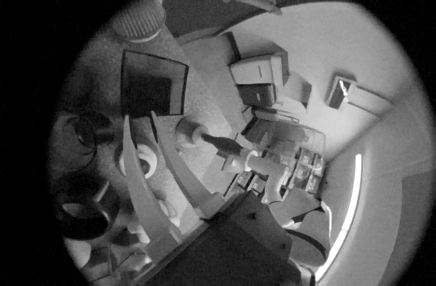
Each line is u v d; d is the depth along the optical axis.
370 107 0.418
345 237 0.480
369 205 0.390
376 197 0.339
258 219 0.063
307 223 0.147
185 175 0.056
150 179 0.139
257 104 1.417
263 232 0.059
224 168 0.461
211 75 0.822
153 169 0.102
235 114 1.542
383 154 0.350
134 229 0.072
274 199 0.379
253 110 1.698
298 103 1.194
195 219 1.655
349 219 0.550
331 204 1.119
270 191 0.428
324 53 0.372
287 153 1.486
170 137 0.156
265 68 0.735
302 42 0.394
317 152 1.917
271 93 1.106
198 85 0.151
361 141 0.759
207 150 0.264
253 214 0.063
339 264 0.324
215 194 0.059
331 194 1.263
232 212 0.055
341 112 0.797
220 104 1.180
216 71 0.836
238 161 0.484
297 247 0.105
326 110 0.958
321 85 0.711
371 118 0.485
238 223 0.052
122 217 0.082
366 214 0.381
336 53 0.296
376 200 0.328
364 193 0.516
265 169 0.432
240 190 2.270
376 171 0.419
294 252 0.102
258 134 1.796
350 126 0.831
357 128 0.752
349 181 0.875
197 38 0.397
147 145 0.090
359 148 0.793
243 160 0.465
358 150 0.812
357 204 0.562
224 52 0.727
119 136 0.069
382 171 0.339
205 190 0.060
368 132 0.608
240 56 0.856
